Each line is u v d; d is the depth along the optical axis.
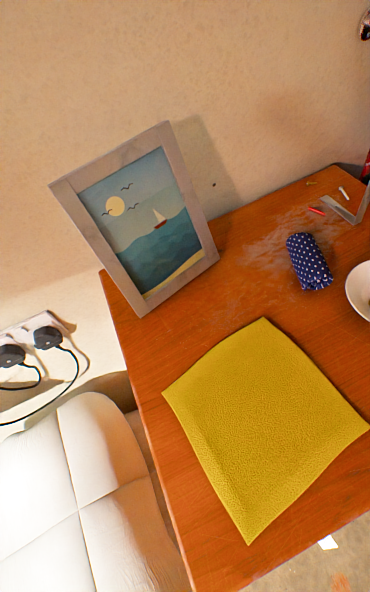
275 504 0.271
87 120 0.348
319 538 0.257
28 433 0.653
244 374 0.347
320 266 0.382
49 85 0.310
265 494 0.277
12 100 0.306
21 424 0.817
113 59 0.317
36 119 0.327
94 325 0.635
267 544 0.260
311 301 0.392
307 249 0.402
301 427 0.305
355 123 0.529
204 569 0.258
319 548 1.109
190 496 0.290
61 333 0.589
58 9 0.273
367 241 0.433
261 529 0.263
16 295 0.490
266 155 0.497
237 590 0.248
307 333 0.367
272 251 0.454
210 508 0.282
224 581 0.251
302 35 0.381
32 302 0.515
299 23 0.369
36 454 0.609
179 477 0.301
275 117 0.451
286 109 0.449
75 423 0.652
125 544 0.539
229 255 0.464
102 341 0.691
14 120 0.319
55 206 0.408
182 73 0.354
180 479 0.300
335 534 1.124
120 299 0.451
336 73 0.441
